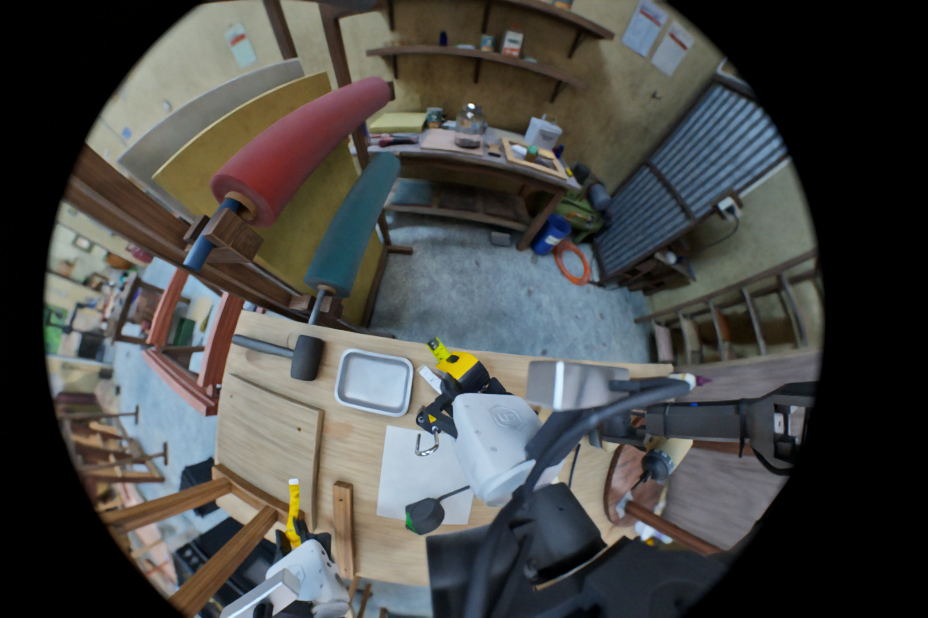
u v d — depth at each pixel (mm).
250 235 174
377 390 343
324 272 416
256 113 184
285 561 88
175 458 644
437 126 864
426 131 870
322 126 218
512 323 1280
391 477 288
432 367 364
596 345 1247
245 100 170
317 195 511
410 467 298
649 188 759
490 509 268
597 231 1424
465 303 1314
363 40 420
